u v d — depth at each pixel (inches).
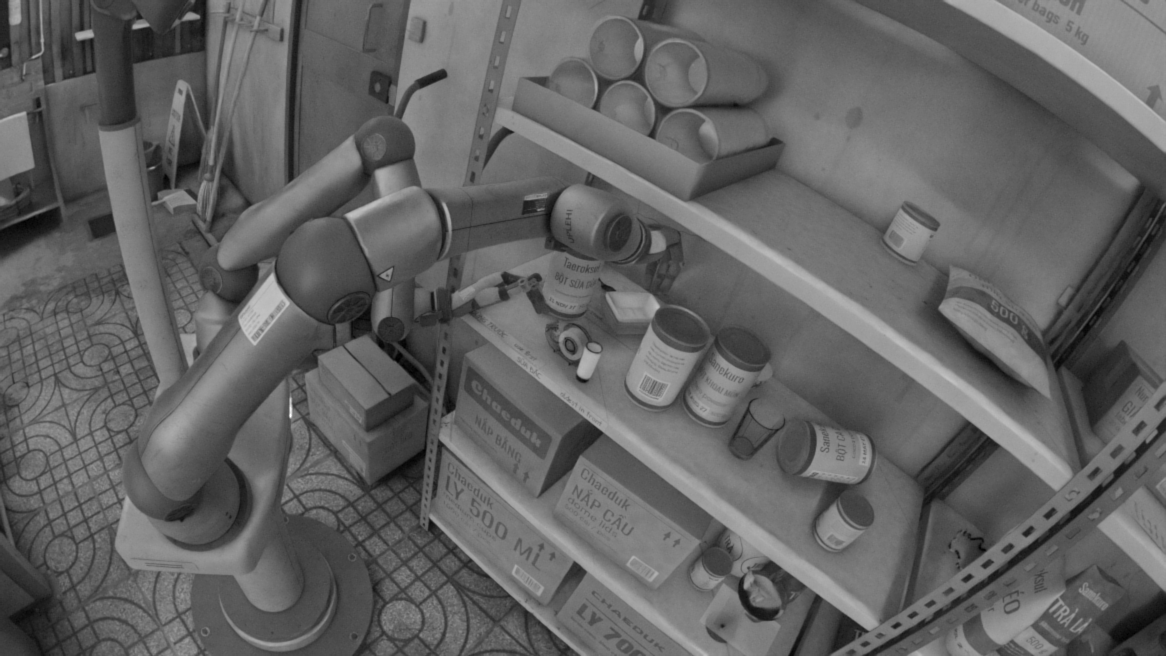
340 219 17.14
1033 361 20.72
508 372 45.28
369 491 64.38
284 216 29.30
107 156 16.78
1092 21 12.84
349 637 48.24
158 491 18.78
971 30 17.08
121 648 38.10
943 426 37.15
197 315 31.12
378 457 62.46
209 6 88.41
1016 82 22.31
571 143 28.51
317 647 46.20
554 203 23.25
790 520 32.74
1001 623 23.45
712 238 25.74
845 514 29.89
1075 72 12.83
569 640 52.50
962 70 27.13
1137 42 11.68
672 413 37.63
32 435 49.67
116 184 17.70
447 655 51.66
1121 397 20.55
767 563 48.10
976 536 35.67
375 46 62.28
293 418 68.74
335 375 59.57
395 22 58.39
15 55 57.71
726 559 43.85
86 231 81.80
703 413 36.97
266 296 16.29
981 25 15.05
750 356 34.30
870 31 29.87
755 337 36.30
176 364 25.44
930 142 30.56
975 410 20.33
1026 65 16.47
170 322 23.95
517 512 48.97
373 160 28.08
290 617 44.59
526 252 58.16
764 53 35.17
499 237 21.70
